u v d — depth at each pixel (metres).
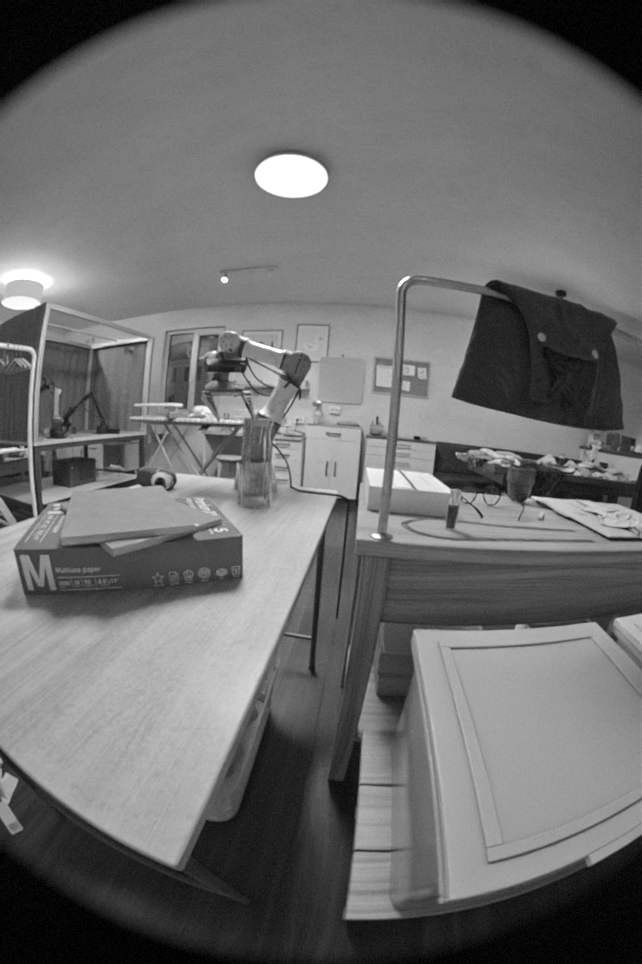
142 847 0.062
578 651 0.319
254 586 0.391
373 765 0.383
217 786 0.128
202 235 2.022
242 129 0.910
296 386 1.001
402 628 0.816
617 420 0.419
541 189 1.016
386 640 0.761
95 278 2.454
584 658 0.301
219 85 0.566
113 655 0.217
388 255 2.328
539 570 0.476
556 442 3.583
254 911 0.170
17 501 1.840
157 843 0.069
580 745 0.167
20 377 1.628
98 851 0.197
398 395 0.459
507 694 0.271
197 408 2.349
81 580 0.293
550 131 0.560
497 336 0.431
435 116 0.741
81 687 0.167
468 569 0.492
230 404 4.043
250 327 3.855
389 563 0.496
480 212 1.454
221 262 2.564
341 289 3.223
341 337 3.747
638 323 2.012
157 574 0.346
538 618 0.489
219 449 2.307
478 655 0.350
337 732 0.574
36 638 0.196
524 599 0.488
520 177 0.992
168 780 0.117
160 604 0.316
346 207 1.682
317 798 0.551
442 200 1.435
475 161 0.994
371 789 0.332
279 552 0.507
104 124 0.584
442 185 1.284
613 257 1.293
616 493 1.982
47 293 2.460
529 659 0.326
